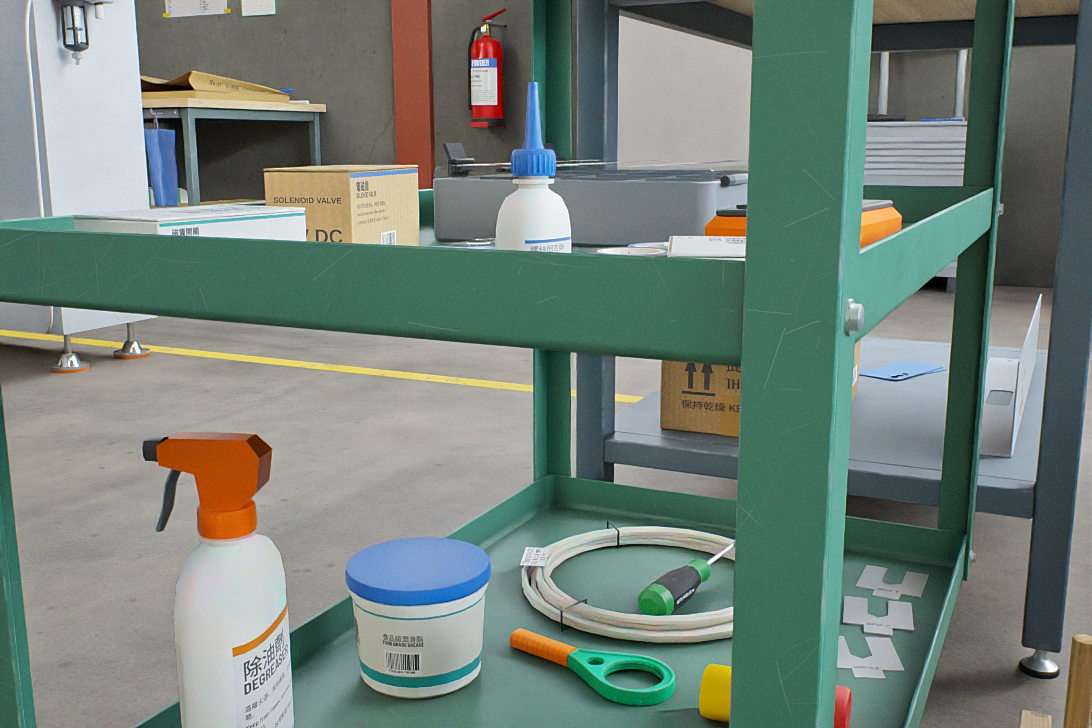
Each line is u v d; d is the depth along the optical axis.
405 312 0.458
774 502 0.397
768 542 0.401
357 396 2.413
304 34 5.447
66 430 2.134
